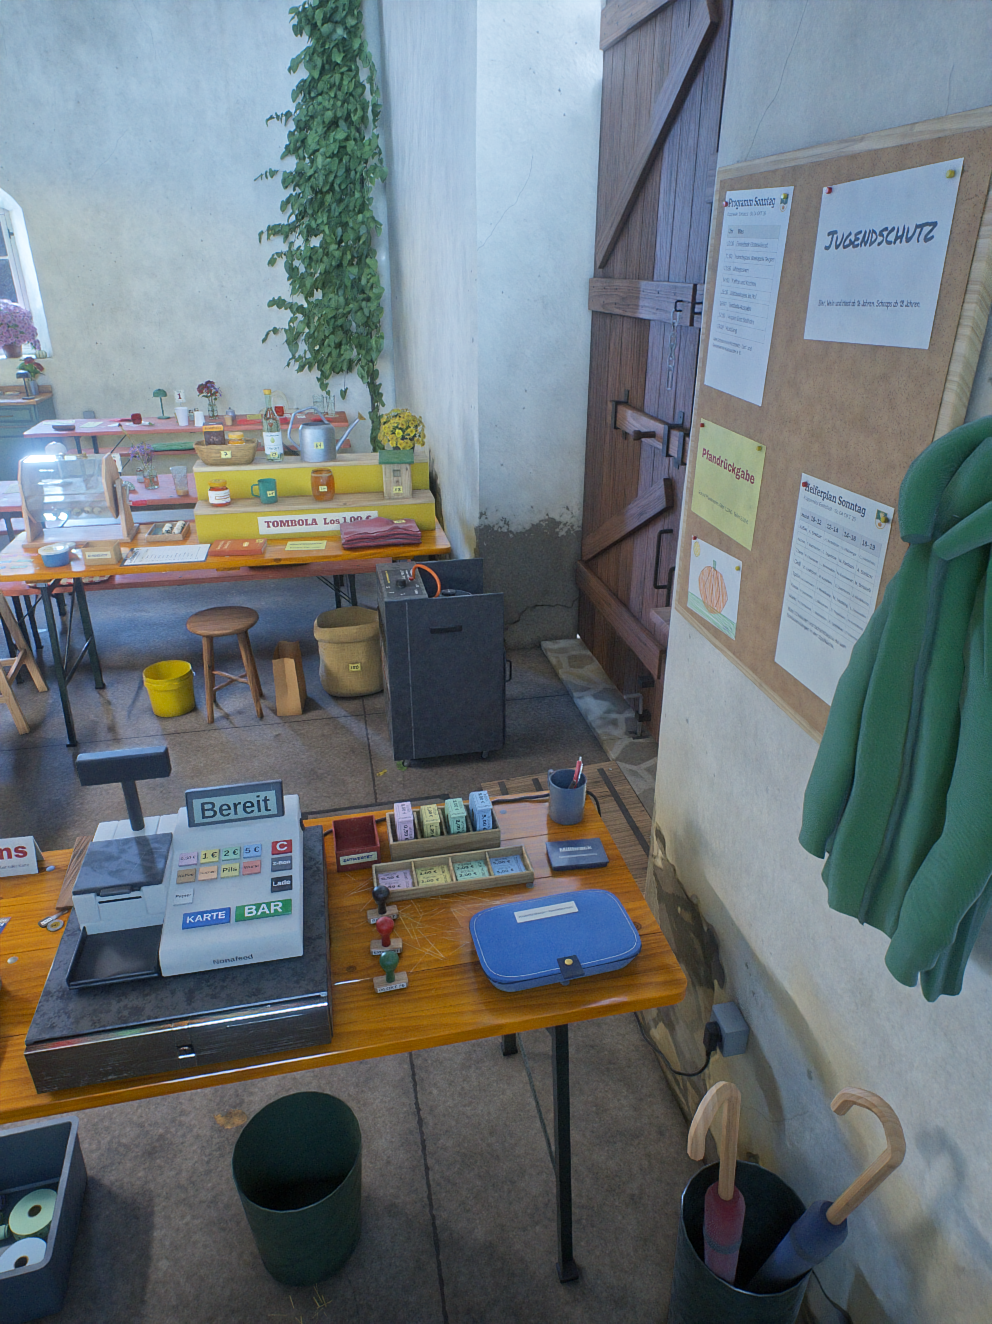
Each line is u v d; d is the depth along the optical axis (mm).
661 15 2806
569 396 3888
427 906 1530
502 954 1363
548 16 3247
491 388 3800
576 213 3564
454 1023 1295
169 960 1235
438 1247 1722
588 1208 1794
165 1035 1173
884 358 1005
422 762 3392
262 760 3402
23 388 6808
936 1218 1094
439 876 1586
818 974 1327
